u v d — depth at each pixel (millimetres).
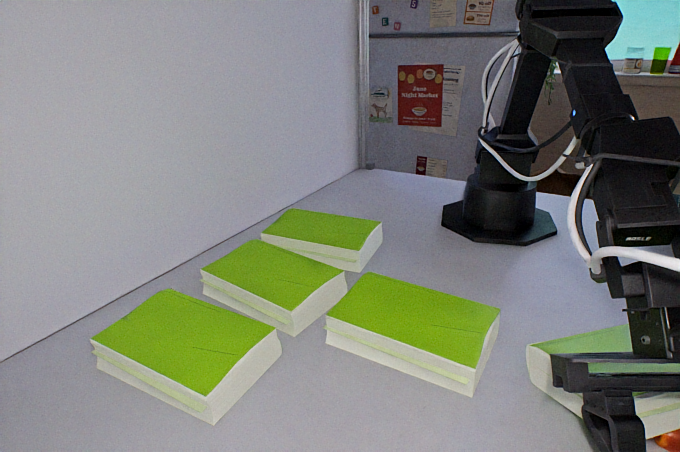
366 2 1024
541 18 492
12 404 454
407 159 1995
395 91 1904
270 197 887
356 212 906
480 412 431
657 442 384
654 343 312
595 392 327
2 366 507
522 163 780
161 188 659
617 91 422
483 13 1621
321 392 460
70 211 549
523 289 629
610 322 555
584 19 483
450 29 1699
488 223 789
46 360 515
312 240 700
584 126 405
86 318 589
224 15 697
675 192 2182
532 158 778
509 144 749
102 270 602
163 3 603
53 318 557
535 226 801
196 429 420
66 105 521
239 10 722
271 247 674
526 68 635
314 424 423
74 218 555
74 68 521
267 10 777
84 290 585
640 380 311
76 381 482
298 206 944
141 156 620
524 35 509
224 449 400
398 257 725
